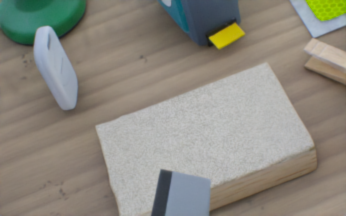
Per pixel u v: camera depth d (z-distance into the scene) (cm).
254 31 40.8
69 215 35.4
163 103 36.1
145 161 34.0
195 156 33.5
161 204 7.6
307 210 32.5
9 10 44.6
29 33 43.3
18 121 40.4
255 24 41.1
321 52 36.6
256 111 34.4
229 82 36.0
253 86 35.5
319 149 34.5
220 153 33.3
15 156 38.8
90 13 45.2
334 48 36.5
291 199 33.1
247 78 35.9
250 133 33.6
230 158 33.0
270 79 35.5
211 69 39.6
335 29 39.4
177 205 7.7
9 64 43.8
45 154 38.4
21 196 36.9
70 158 37.8
